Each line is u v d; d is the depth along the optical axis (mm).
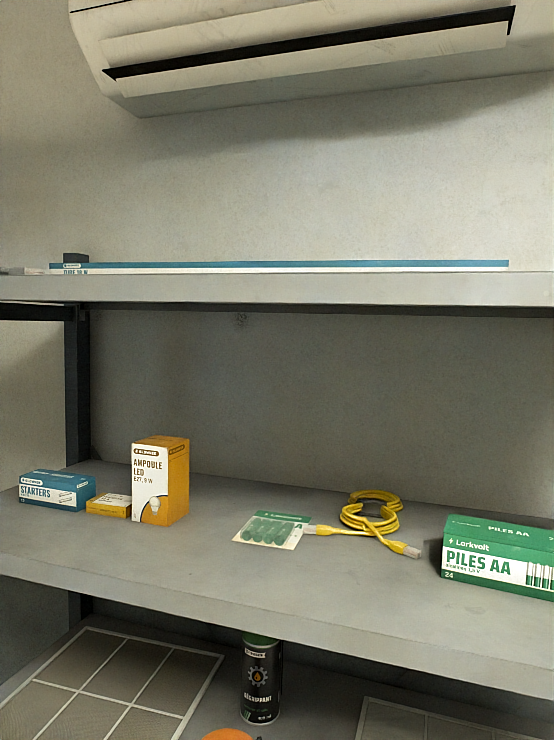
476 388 813
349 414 882
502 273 416
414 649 465
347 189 852
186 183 944
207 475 950
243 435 949
